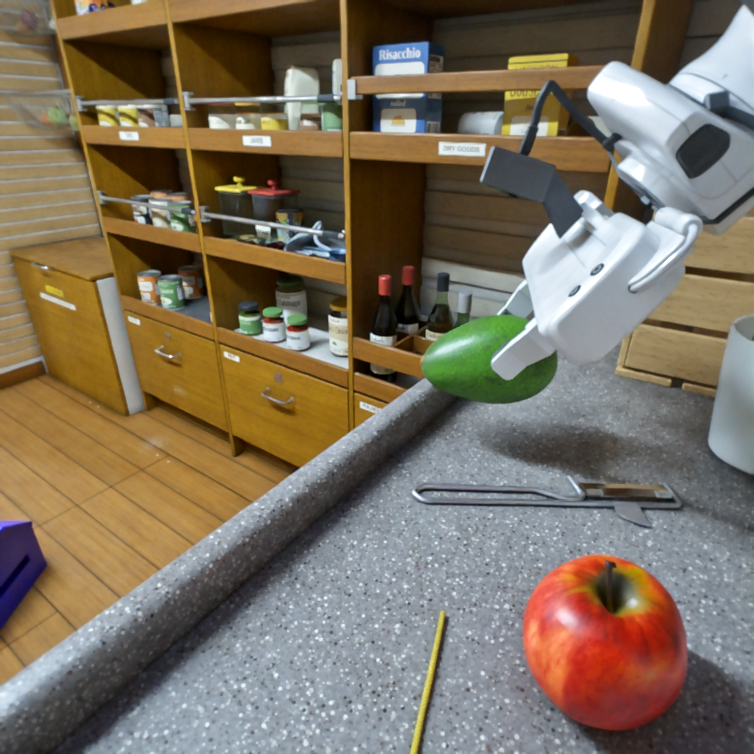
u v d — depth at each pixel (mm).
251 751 209
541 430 429
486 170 315
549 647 204
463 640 254
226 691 231
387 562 299
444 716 222
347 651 249
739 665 244
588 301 258
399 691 231
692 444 412
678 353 484
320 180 1649
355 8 1035
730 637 257
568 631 200
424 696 227
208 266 1593
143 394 2179
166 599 244
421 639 255
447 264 1485
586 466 384
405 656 247
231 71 1479
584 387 500
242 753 208
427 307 1596
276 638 254
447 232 1448
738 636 258
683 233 246
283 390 1593
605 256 263
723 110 257
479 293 1473
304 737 214
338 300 1535
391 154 1076
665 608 205
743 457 371
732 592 282
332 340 1541
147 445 1985
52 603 1335
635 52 774
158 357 1981
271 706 225
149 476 1813
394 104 1104
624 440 417
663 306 476
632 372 514
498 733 216
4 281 2282
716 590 283
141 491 1740
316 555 303
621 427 434
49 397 2319
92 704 220
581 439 417
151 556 1481
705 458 395
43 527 1582
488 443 411
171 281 1879
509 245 1356
